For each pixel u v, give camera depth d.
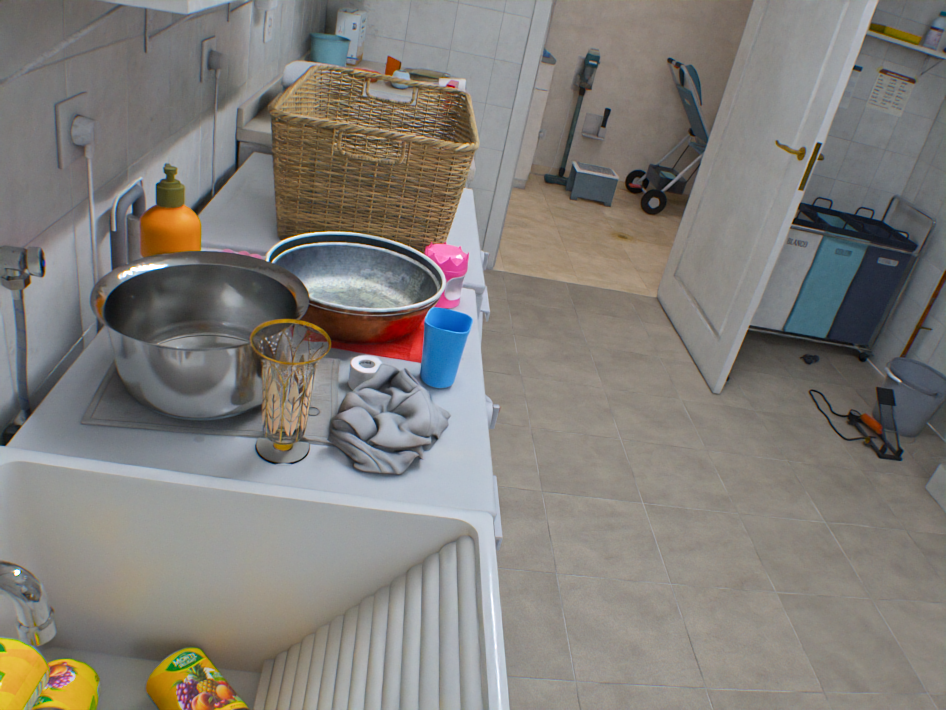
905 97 3.253
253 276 0.940
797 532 2.256
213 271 0.939
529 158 4.802
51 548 0.752
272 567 0.777
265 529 0.748
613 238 4.442
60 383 0.854
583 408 2.657
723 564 2.061
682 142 5.271
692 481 2.391
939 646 1.913
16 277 0.740
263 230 1.373
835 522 2.341
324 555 0.770
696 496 2.323
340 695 0.713
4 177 0.753
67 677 0.722
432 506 0.760
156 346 0.744
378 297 1.215
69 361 1.003
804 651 1.821
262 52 1.924
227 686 0.778
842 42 2.316
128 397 0.855
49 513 0.726
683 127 5.281
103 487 0.711
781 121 2.677
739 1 4.837
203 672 0.776
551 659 1.662
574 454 2.396
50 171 0.858
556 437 2.461
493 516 0.816
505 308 3.263
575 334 3.176
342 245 1.221
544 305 3.375
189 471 0.772
